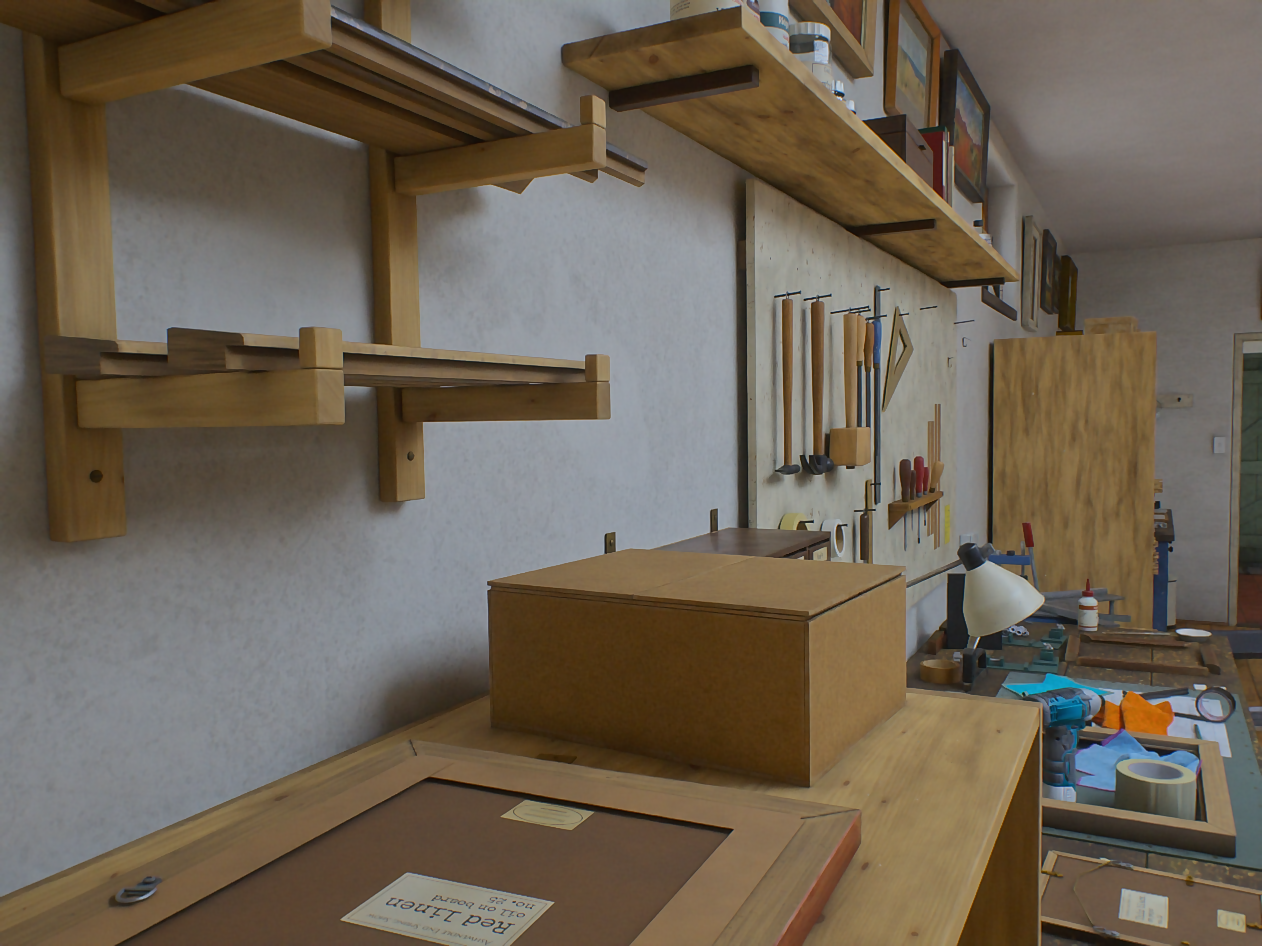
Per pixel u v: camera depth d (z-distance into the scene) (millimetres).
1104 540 3905
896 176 1722
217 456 738
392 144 830
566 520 1176
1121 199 5631
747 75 1162
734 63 1156
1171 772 1661
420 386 854
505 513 1066
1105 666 2608
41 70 599
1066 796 1684
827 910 550
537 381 775
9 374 604
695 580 864
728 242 1605
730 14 1055
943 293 3020
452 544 986
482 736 861
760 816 602
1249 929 1268
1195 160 4779
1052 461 3974
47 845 631
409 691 933
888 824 663
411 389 877
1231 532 7175
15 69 605
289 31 518
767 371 1672
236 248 750
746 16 1059
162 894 515
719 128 1416
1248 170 5000
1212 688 2137
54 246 606
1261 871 1454
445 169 845
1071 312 7354
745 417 1683
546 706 854
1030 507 4023
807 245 1851
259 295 770
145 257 683
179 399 575
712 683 768
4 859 607
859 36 2176
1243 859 1486
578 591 828
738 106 1317
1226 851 1494
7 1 541
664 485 1410
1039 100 3814
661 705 793
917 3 2632
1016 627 3046
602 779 669
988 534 4161
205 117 725
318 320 824
